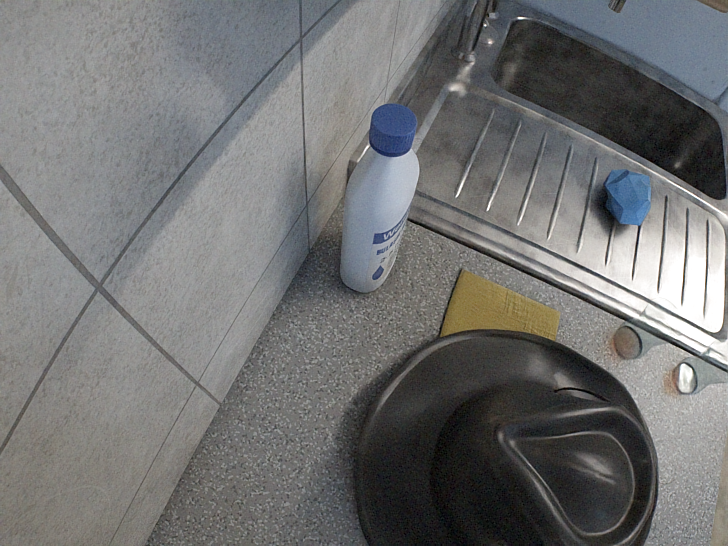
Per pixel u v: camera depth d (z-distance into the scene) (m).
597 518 0.337
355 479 0.442
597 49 0.817
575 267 0.583
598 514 0.336
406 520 0.426
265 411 0.477
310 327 0.521
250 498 0.436
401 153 0.366
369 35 0.417
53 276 0.172
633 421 0.375
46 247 0.162
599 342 0.538
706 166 0.789
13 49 0.110
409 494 0.432
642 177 0.620
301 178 0.423
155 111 0.194
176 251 0.268
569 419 0.359
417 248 0.575
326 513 0.436
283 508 0.434
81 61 0.139
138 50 0.164
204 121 0.236
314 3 0.285
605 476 0.342
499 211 0.618
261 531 0.422
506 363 0.510
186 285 0.298
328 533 0.427
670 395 0.512
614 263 0.598
